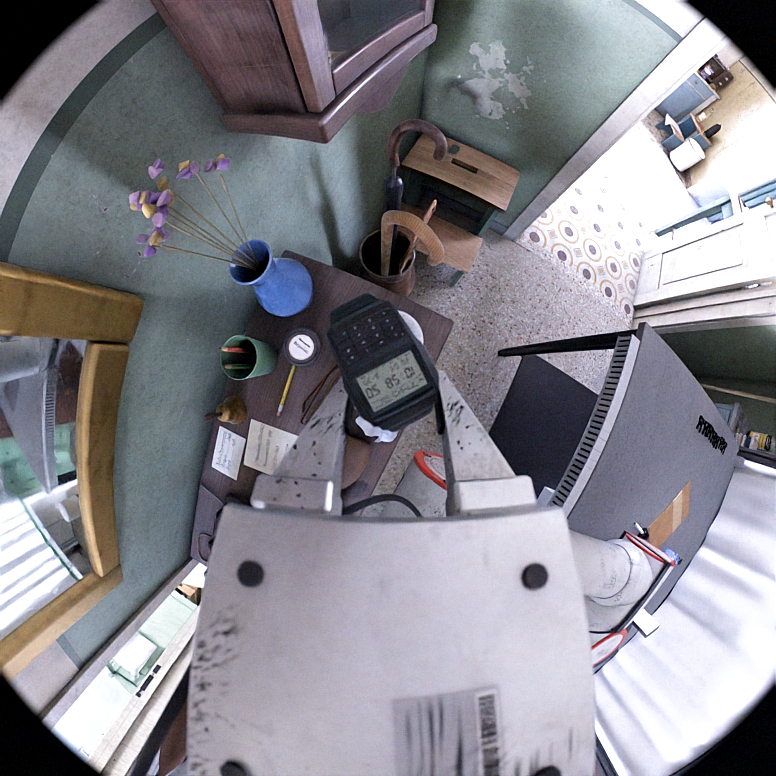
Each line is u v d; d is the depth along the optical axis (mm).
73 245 101
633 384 393
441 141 345
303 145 322
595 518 414
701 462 416
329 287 459
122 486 255
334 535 50
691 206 1137
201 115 139
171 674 494
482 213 1094
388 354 99
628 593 211
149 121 96
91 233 113
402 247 817
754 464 349
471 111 550
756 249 330
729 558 307
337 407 105
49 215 64
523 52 268
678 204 1142
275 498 73
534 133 526
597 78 233
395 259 1013
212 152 189
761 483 291
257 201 319
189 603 1048
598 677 472
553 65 266
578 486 410
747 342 516
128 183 122
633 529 422
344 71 134
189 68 82
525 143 585
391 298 462
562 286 1207
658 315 1012
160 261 215
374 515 1288
